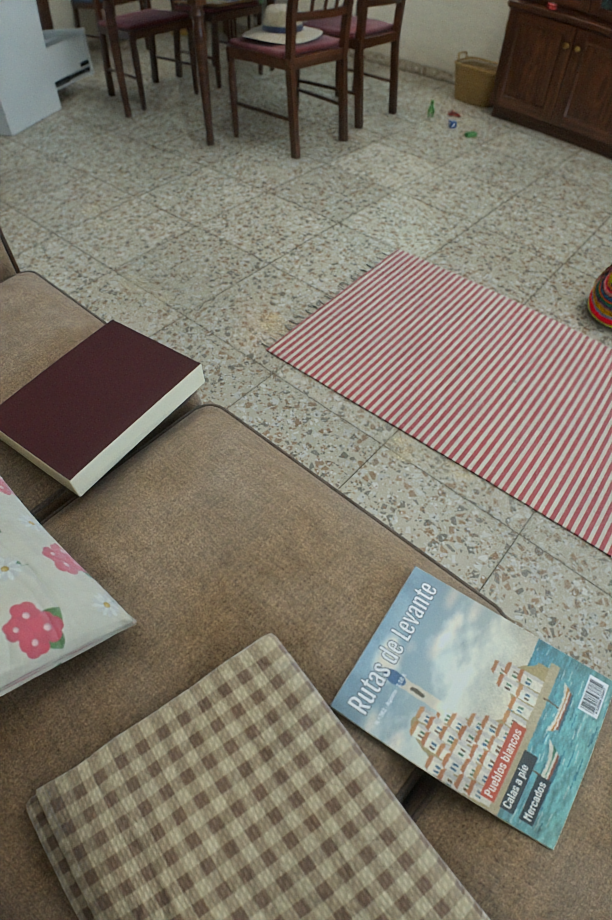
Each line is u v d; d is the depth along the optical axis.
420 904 0.386
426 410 1.376
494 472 1.258
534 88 2.467
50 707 0.539
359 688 0.551
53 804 0.435
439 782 0.527
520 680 0.556
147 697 0.547
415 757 0.510
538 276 1.778
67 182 2.174
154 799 0.437
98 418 0.722
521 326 1.595
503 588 1.086
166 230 1.909
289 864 0.405
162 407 0.758
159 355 0.801
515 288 1.728
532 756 0.509
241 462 0.743
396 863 0.404
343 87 2.236
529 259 1.843
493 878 0.445
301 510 0.691
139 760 0.461
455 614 0.602
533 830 0.466
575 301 1.698
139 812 0.430
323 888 0.393
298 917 0.381
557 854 0.456
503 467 1.268
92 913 0.378
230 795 0.439
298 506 0.695
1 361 0.854
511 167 2.334
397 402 1.391
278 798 0.438
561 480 1.247
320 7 3.313
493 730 0.525
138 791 0.442
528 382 1.447
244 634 0.588
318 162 2.286
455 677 0.559
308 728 0.474
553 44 2.251
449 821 0.494
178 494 0.701
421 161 2.326
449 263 1.806
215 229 1.914
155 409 0.745
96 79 3.141
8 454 0.741
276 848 0.414
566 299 1.703
